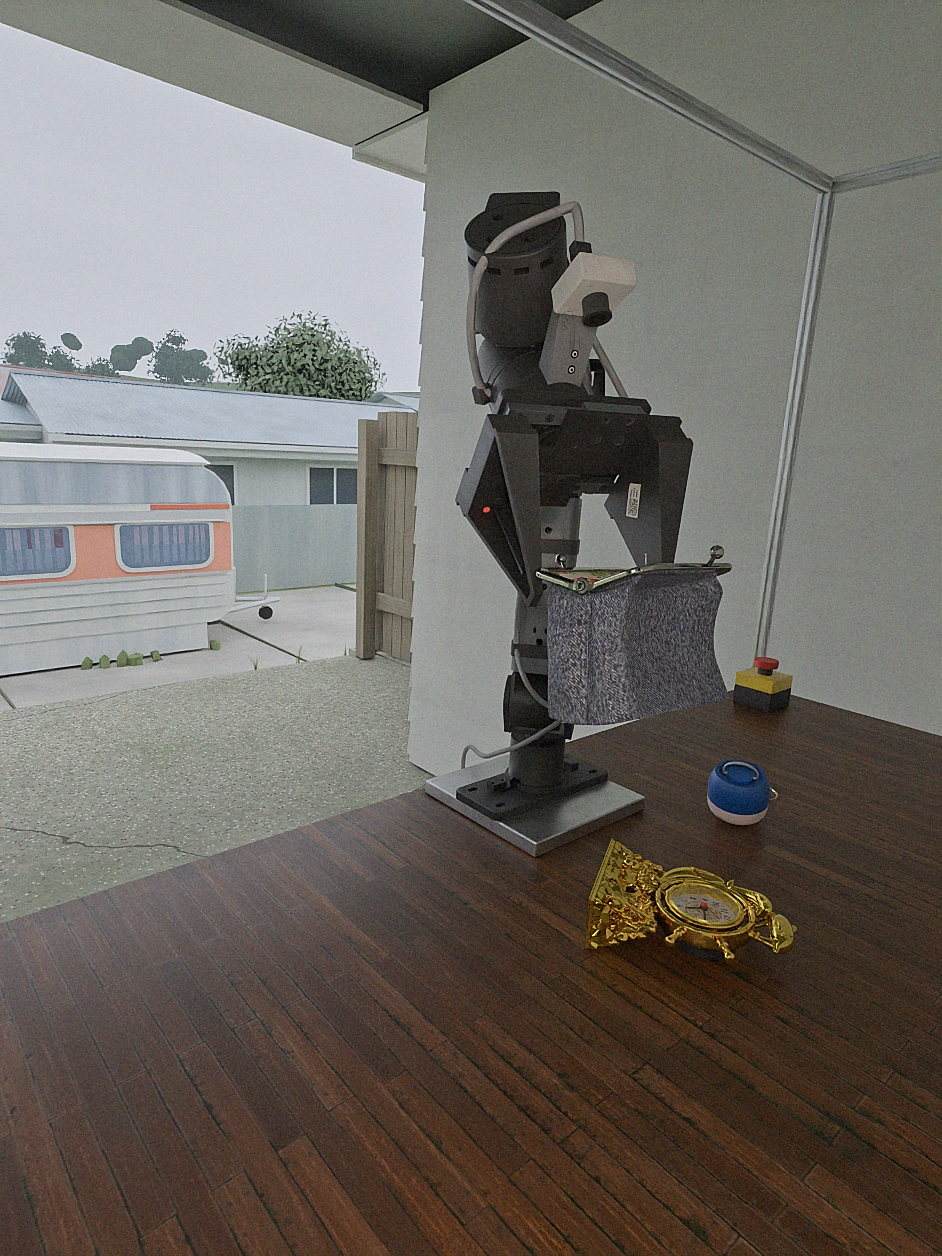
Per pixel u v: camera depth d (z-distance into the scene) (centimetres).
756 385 188.0
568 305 43.9
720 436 196.8
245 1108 47.3
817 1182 44.5
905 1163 46.0
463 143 255.1
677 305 201.9
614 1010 57.0
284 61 237.4
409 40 250.7
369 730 358.6
